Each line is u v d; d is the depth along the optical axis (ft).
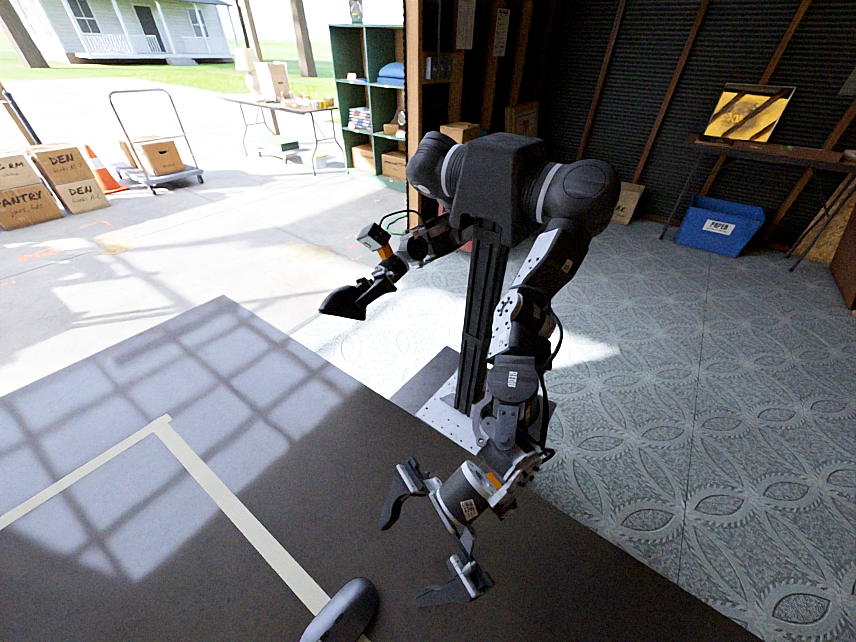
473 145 1.851
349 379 2.467
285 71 14.466
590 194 1.649
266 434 2.105
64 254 8.737
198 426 2.134
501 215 1.952
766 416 5.457
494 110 10.374
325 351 6.298
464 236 2.708
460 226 2.199
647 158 11.053
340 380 2.457
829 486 4.593
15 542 1.624
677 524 4.166
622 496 4.408
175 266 8.446
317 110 12.801
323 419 2.201
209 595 1.492
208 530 1.687
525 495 1.865
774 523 4.208
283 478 1.898
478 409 1.436
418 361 6.171
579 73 10.918
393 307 7.407
